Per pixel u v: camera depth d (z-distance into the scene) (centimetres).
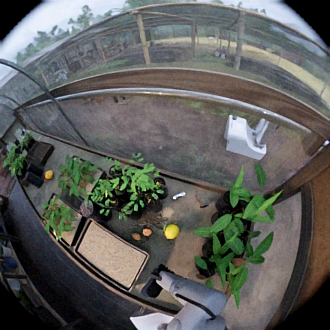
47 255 109.3
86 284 92.2
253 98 30.0
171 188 70.0
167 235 51.5
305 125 24.7
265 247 25.8
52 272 94.7
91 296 82.6
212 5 79.1
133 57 530.3
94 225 58.0
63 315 51.2
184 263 48.3
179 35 1300.3
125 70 38.8
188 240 54.1
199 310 12.8
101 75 42.7
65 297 74.1
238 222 39.1
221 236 42.5
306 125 24.4
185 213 62.1
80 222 59.1
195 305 13.8
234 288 23.3
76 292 82.9
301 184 34.6
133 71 38.0
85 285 91.1
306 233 22.2
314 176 27.0
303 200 30.8
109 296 85.2
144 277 46.1
